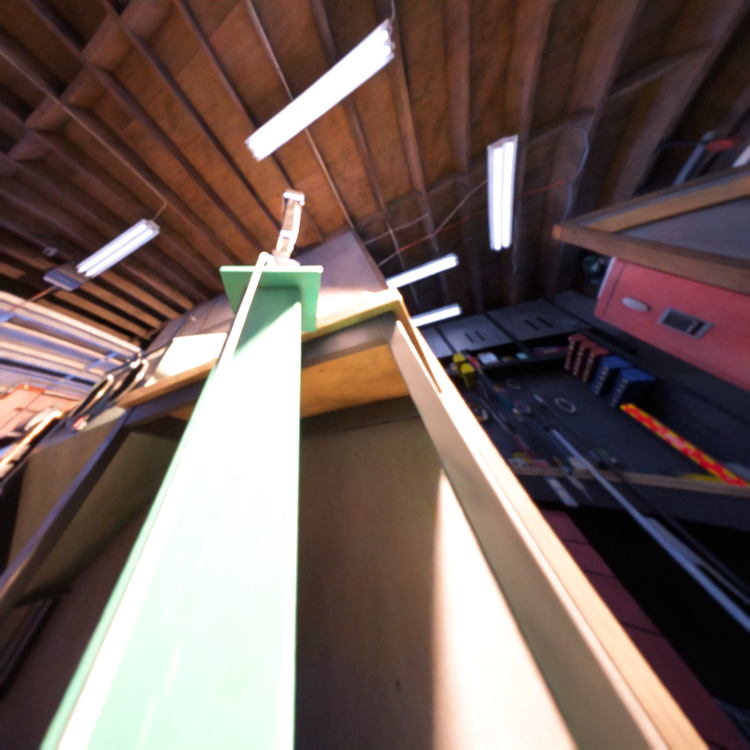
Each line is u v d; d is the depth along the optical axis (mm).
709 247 840
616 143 1915
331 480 737
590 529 1852
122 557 968
